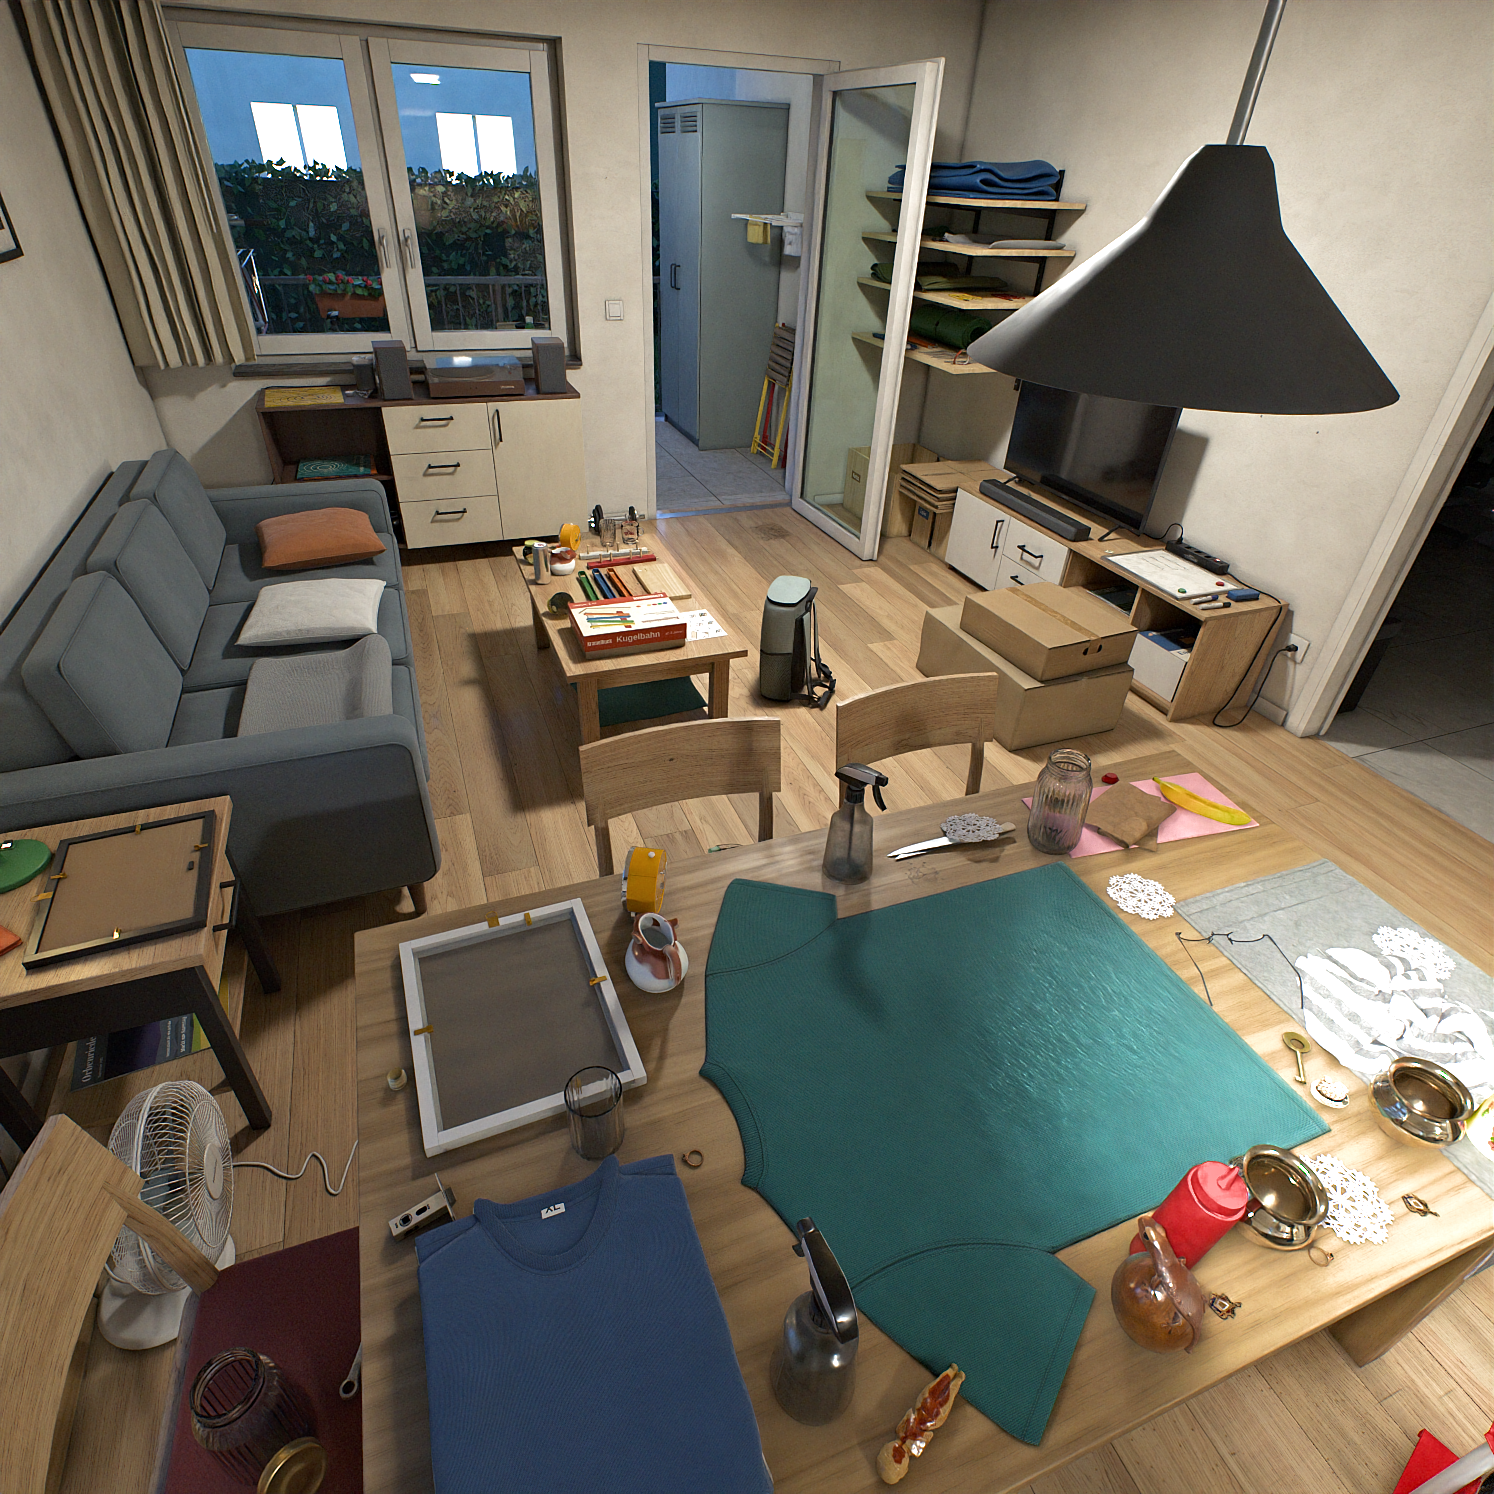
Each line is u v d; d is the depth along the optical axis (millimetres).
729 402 6080
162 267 3435
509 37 3693
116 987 1501
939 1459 783
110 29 3086
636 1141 1027
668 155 5683
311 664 2488
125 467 3024
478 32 3628
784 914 1341
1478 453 5775
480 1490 709
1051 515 3734
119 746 1940
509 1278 850
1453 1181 1023
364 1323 857
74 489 2722
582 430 4551
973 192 3760
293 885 2080
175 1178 1412
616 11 3657
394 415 3820
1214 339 591
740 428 6213
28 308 2623
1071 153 3800
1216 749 3164
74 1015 1502
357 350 4102
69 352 2901
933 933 1319
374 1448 775
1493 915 2486
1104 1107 1082
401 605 2970
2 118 2695
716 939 1294
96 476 2940
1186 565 3437
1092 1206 977
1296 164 2910
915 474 4442
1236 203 610
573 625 2789
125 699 1974
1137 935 1329
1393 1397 1481
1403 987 1225
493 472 4104
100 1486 1320
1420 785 3018
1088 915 1364
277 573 3098
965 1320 875
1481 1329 1575
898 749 1882
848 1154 1018
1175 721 3318
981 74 4238
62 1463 1331
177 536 2779
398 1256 910
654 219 9590
